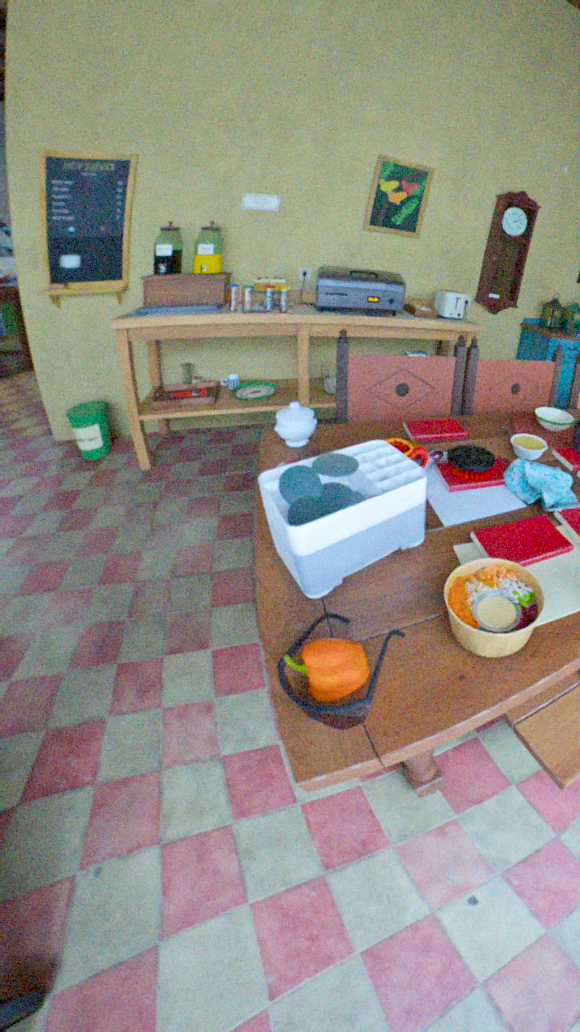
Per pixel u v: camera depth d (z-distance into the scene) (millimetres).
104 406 981
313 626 350
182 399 1288
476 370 1310
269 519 436
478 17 1611
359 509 464
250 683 664
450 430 1063
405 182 2036
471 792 657
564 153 2719
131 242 924
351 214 1915
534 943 283
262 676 709
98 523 703
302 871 278
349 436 890
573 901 399
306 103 1319
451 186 2279
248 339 1768
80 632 368
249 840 276
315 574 416
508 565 543
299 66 1137
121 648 444
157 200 949
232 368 1749
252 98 1063
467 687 390
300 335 1631
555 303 3134
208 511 1174
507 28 1786
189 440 1525
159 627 601
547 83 2263
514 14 1733
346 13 1086
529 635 475
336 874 308
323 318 1670
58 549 478
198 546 986
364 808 503
